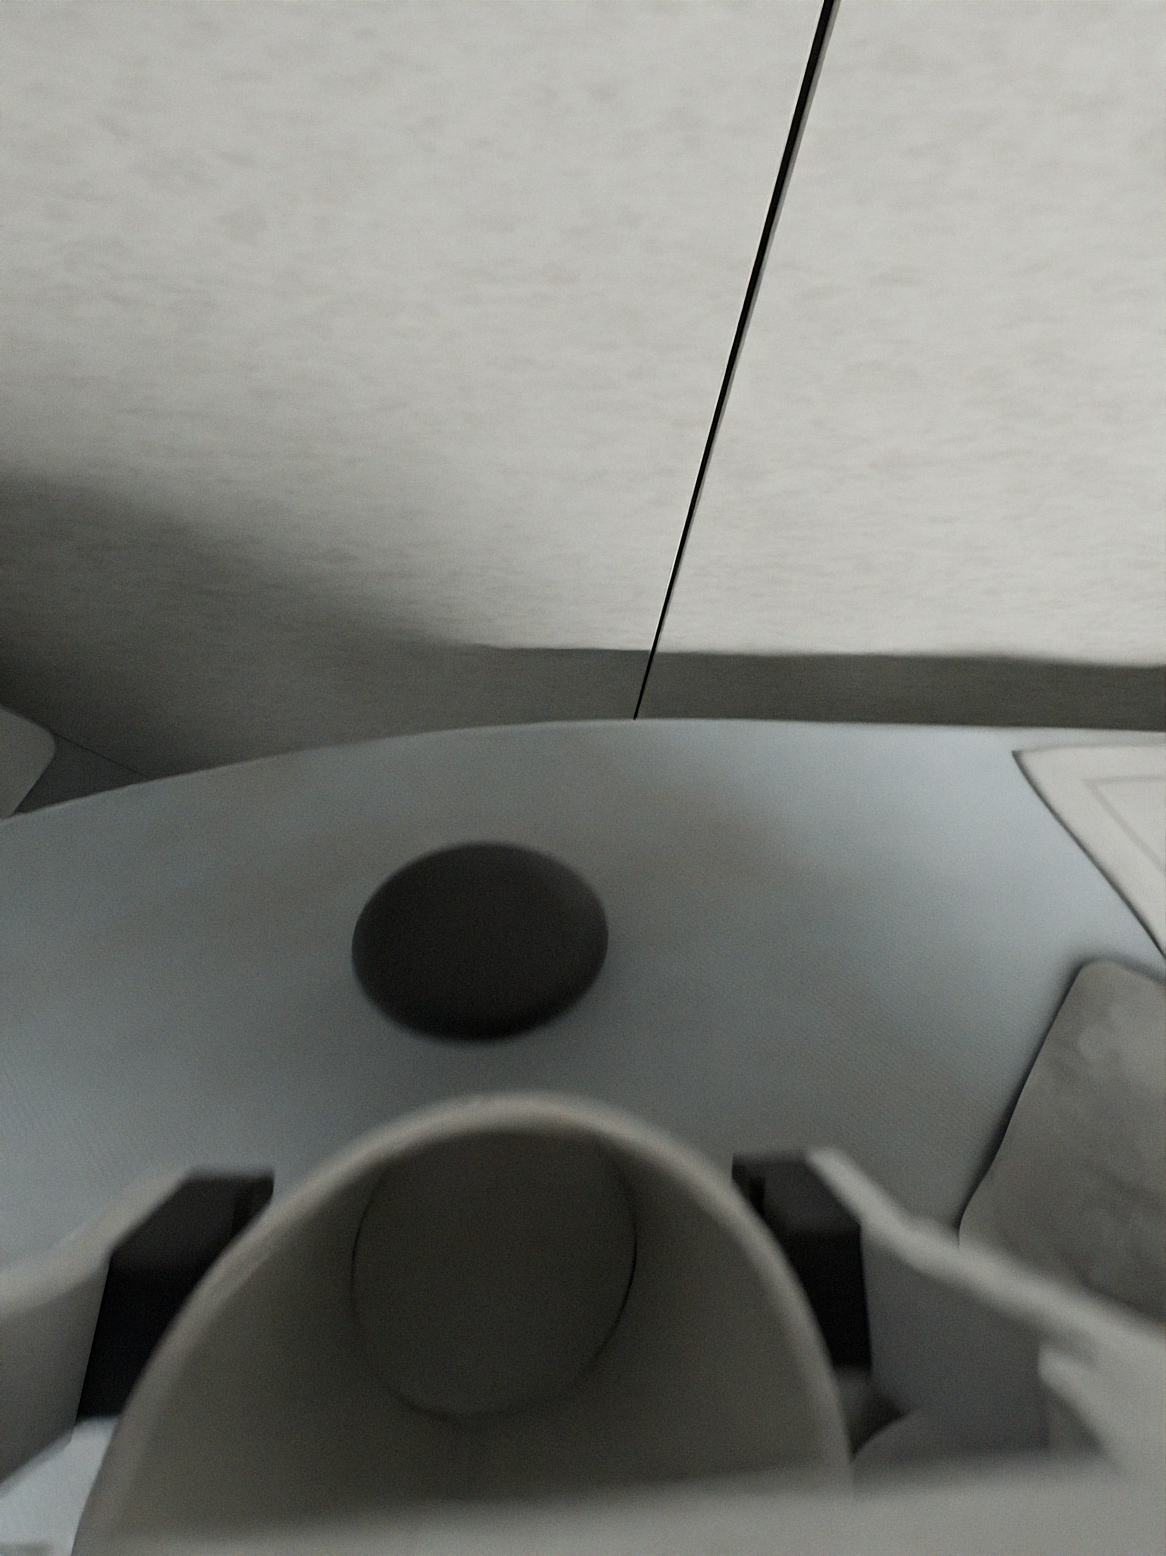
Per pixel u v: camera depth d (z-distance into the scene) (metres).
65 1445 0.119
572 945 0.103
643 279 0.179
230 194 0.162
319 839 0.205
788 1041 0.168
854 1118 0.157
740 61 0.136
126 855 0.200
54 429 0.235
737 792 0.221
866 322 0.189
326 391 0.217
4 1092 0.156
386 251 0.174
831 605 0.333
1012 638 0.360
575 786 0.221
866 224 0.165
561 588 0.324
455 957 0.100
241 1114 0.154
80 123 0.149
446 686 0.440
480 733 0.238
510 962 0.100
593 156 0.153
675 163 0.154
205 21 0.132
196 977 0.175
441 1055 0.164
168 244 0.174
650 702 0.457
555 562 0.304
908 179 0.155
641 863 0.202
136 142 0.152
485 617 0.353
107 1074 0.159
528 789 0.220
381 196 0.162
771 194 0.160
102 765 0.637
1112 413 0.217
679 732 0.239
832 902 0.195
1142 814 0.219
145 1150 0.149
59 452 0.246
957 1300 0.051
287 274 0.180
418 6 0.130
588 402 0.218
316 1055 0.163
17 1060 0.161
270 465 0.249
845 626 0.352
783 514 0.269
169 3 0.130
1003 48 0.133
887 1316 0.056
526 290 0.183
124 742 0.569
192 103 0.145
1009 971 0.182
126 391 0.219
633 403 0.218
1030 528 0.273
